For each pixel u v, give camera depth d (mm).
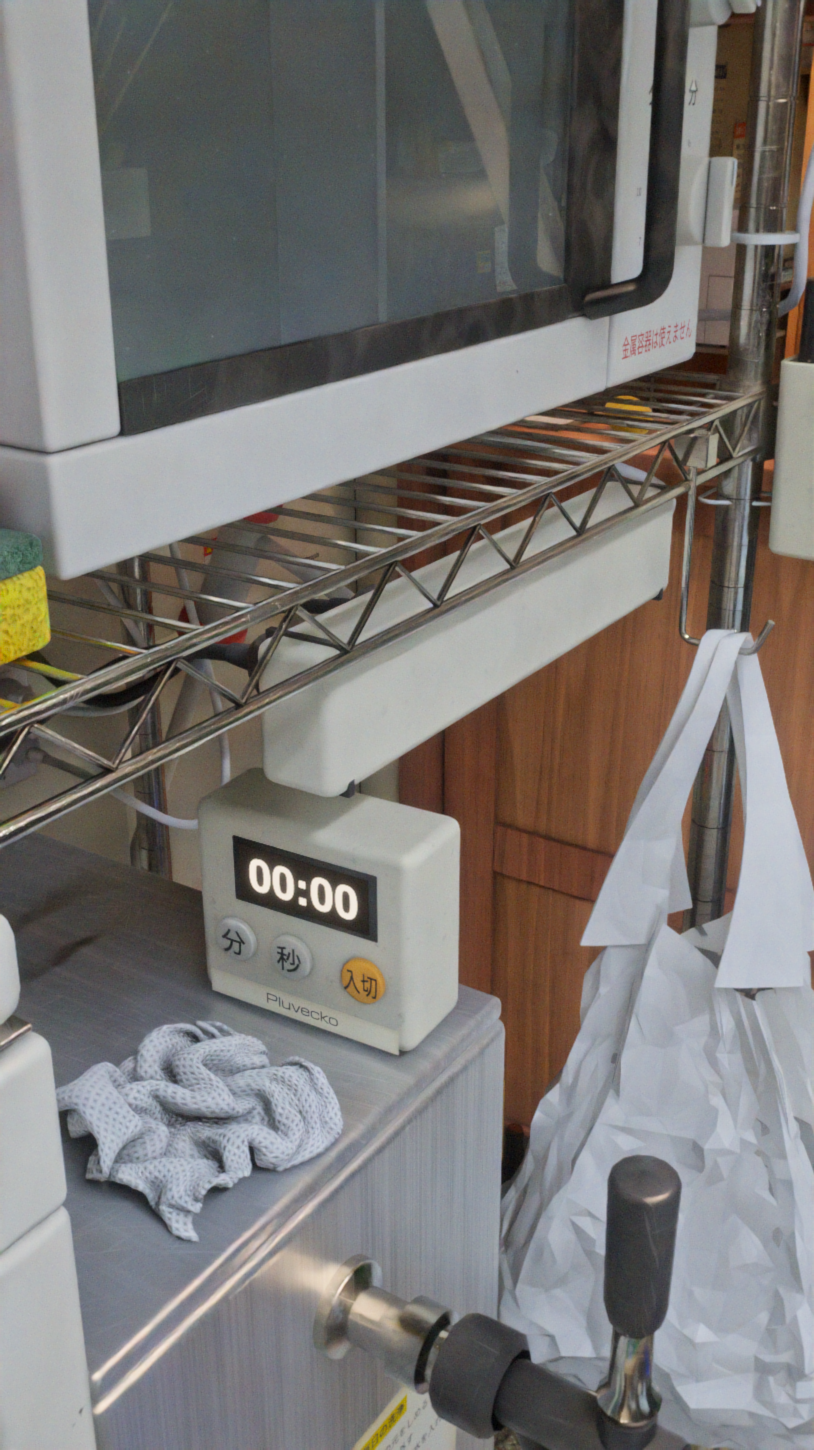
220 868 657
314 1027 664
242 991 676
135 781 1176
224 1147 565
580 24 613
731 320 791
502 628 630
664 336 746
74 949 725
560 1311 892
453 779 2270
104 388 431
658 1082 826
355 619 565
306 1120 591
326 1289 597
